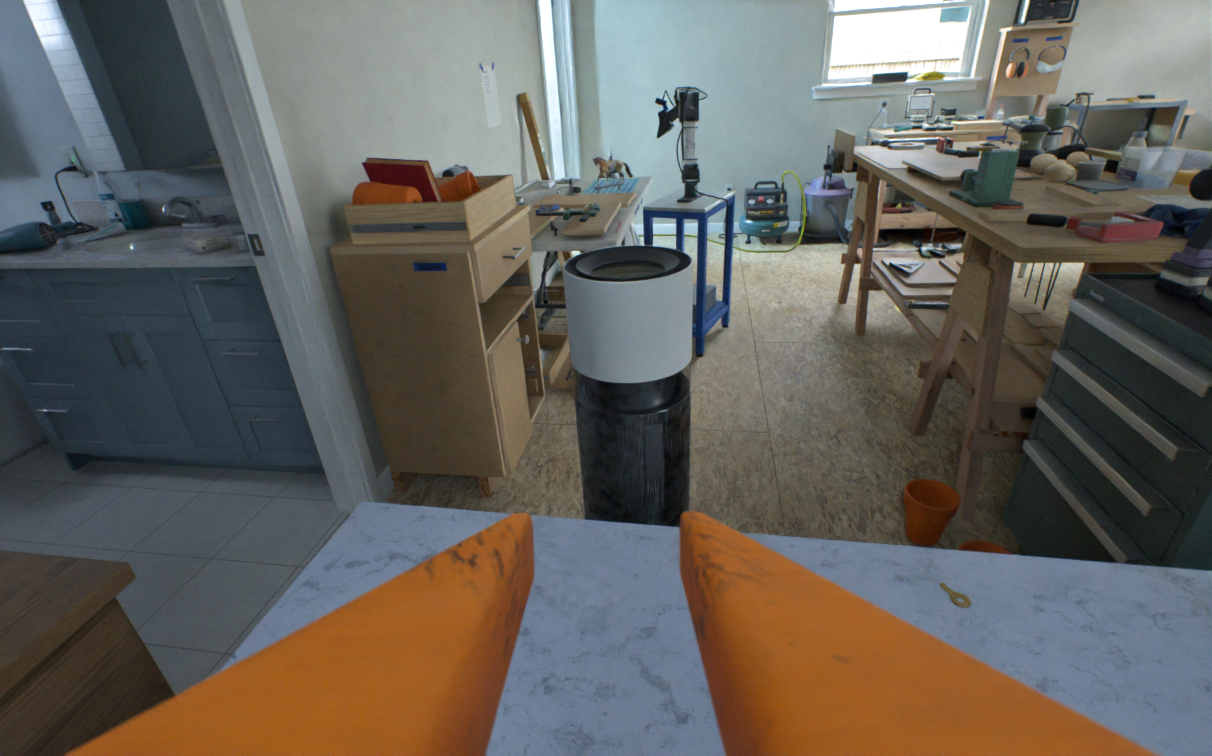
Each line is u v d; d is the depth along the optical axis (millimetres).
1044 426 1415
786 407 2437
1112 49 4134
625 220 2412
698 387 2638
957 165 2194
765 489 1970
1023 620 577
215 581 1740
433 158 2365
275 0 1488
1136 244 1319
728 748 62
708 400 2528
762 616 63
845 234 4378
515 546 91
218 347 1892
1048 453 1384
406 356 1804
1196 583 604
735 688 58
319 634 61
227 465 2267
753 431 2290
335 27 1728
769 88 4599
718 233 5140
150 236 2150
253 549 1855
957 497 1637
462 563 81
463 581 74
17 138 2246
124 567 639
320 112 1671
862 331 3027
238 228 2122
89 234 2190
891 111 4533
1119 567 629
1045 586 612
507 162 3238
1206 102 4183
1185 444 986
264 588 1703
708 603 75
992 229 1504
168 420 2081
